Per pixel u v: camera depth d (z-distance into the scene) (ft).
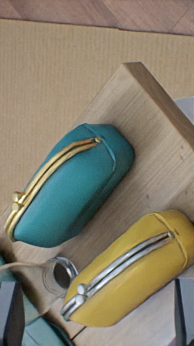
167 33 5.032
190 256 2.022
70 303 2.049
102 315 2.095
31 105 5.894
